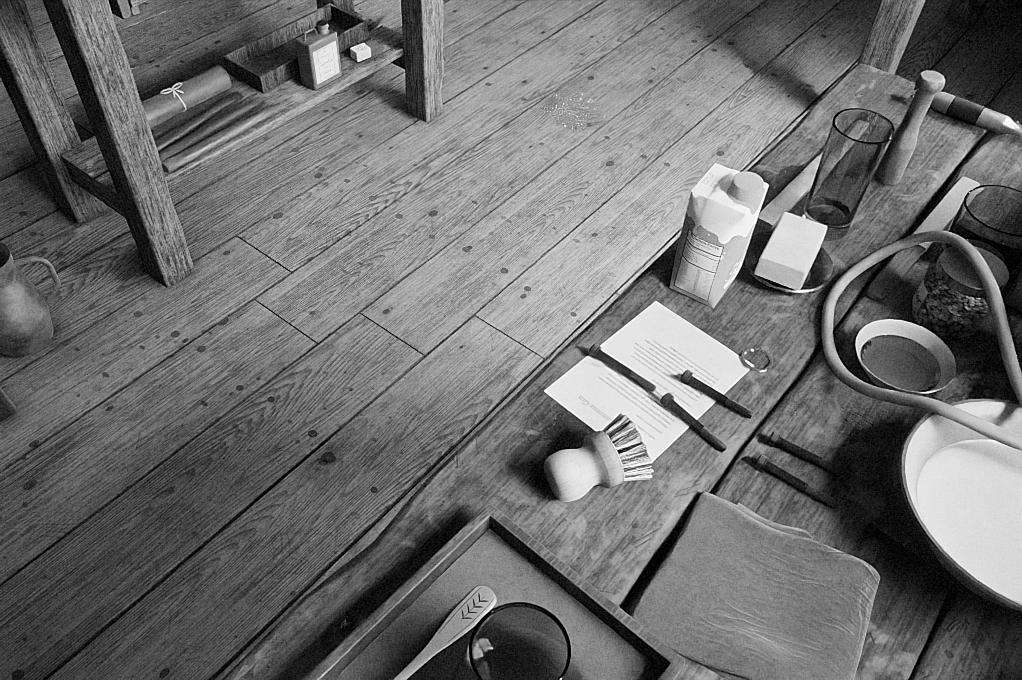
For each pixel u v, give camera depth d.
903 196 1.089
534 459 0.807
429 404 1.923
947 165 1.138
